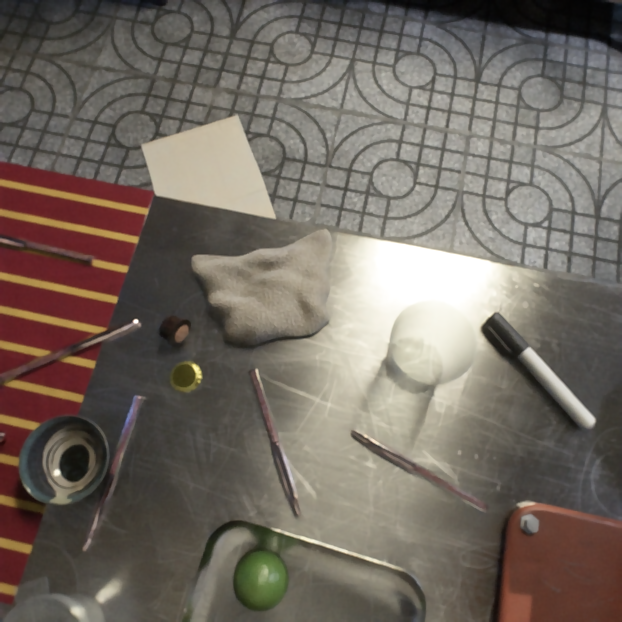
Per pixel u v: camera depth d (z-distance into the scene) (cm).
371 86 166.8
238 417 51.7
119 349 53.6
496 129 162.3
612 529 47.3
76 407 51.8
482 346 53.8
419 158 159.2
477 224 152.9
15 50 170.4
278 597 45.3
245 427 51.4
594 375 53.0
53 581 47.4
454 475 50.1
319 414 51.8
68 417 48.2
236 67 168.7
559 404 51.4
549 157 159.5
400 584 46.8
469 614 46.7
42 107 164.1
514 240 151.4
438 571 47.7
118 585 47.3
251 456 50.6
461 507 49.3
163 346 53.7
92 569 47.7
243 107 164.3
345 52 170.6
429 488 49.8
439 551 48.2
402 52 170.7
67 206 58.2
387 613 46.4
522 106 164.8
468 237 151.7
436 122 163.0
